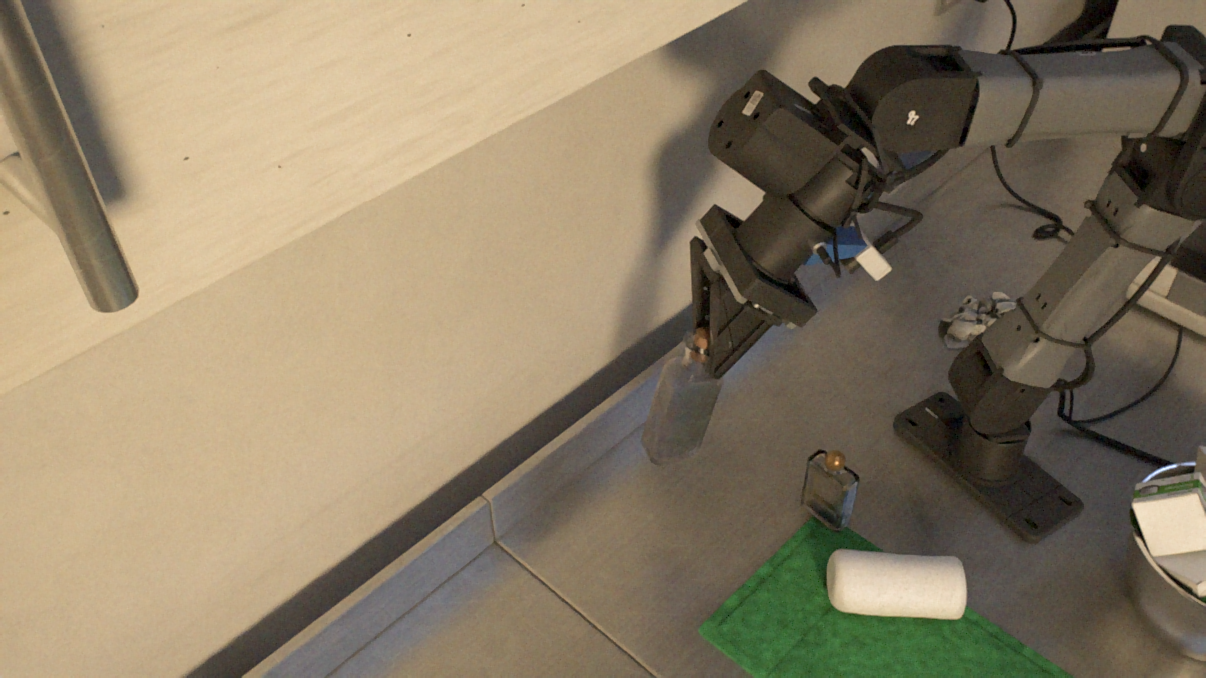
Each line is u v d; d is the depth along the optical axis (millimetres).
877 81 743
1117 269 866
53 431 669
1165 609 872
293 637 867
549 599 959
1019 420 979
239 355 751
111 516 735
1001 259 1306
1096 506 1027
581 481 1059
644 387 1078
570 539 1007
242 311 735
